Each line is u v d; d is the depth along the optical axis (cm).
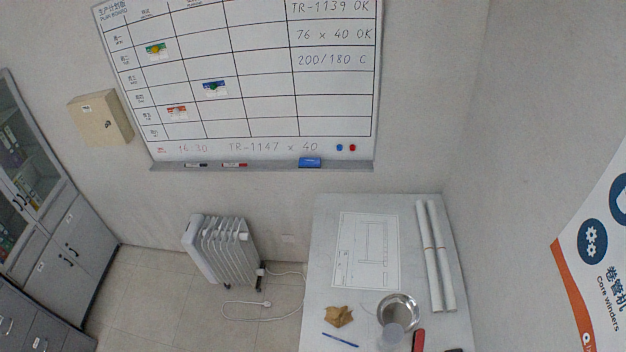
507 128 80.7
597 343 32.9
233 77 111.8
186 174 157.8
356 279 117.7
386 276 117.2
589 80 40.7
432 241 127.5
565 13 43.4
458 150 125.9
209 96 118.7
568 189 51.1
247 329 176.0
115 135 128.9
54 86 117.8
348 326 103.0
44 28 92.8
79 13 90.2
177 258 220.2
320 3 88.5
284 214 174.2
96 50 104.3
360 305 109.0
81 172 167.6
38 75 112.1
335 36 96.8
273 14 92.5
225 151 140.6
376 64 102.8
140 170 159.4
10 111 117.8
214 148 139.8
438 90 108.6
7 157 121.1
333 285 116.6
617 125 34.1
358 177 147.3
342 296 112.7
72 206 173.3
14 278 113.9
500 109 84.5
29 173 159.8
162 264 216.1
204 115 126.2
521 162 73.0
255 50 103.0
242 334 173.4
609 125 36.5
